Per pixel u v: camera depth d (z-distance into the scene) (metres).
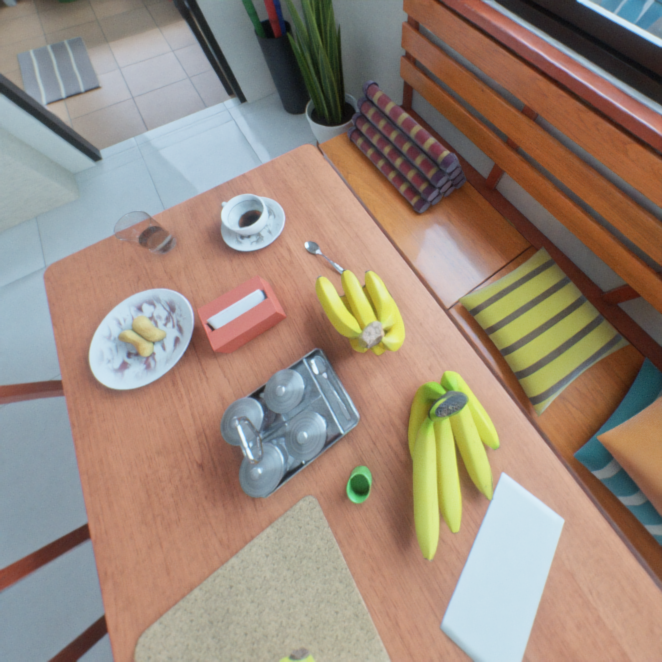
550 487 0.473
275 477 0.409
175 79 2.046
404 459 0.486
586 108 0.658
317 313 0.592
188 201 0.708
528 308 0.820
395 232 1.039
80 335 0.565
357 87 1.701
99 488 0.462
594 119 0.655
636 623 0.407
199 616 0.400
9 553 0.960
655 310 0.835
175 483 0.467
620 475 0.671
